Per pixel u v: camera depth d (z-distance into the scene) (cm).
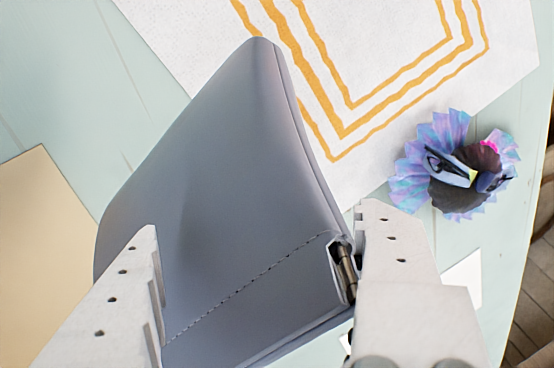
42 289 24.3
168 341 11.9
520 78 30.0
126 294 8.6
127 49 19.2
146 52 19.7
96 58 18.9
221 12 19.9
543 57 29.8
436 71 26.7
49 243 22.9
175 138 14.9
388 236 10.5
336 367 42.1
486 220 38.2
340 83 24.5
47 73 18.3
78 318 7.9
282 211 10.0
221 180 11.8
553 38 29.2
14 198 20.7
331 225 9.2
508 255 43.6
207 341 10.7
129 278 9.1
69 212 22.4
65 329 7.6
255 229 10.5
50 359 6.8
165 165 14.6
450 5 24.3
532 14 27.2
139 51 19.5
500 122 31.8
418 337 6.0
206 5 19.5
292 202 9.8
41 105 19.0
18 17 16.6
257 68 12.5
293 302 9.0
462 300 6.7
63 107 19.5
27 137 19.5
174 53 20.1
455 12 24.7
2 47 16.9
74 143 20.6
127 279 9.1
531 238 163.0
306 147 11.1
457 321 6.3
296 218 9.6
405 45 24.8
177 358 11.4
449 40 25.7
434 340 5.9
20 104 18.6
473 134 31.3
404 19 23.8
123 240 15.2
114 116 20.7
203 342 10.8
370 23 23.1
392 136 28.2
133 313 8.1
